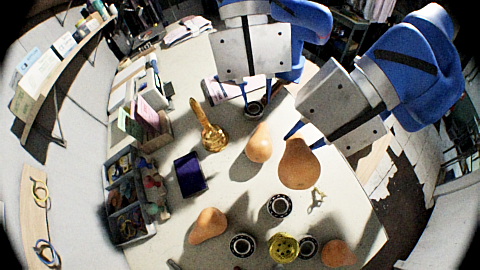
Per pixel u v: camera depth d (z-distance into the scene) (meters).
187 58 0.618
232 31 0.167
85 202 0.254
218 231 0.264
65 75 0.260
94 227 0.241
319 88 0.147
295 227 0.294
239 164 0.375
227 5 0.138
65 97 0.265
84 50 0.381
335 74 0.127
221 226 0.269
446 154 0.816
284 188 0.337
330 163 0.345
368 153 0.449
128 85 0.405
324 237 0.272
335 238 0.265
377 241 0.229
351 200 0.296
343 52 1.396
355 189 0.305
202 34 0.727
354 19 0.954
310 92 0.157
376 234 0.239
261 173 0.359
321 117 0.171
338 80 0.130
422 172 0.910
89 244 0.190
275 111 0.429
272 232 0.297
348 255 0.198
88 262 0.149
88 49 0.417
